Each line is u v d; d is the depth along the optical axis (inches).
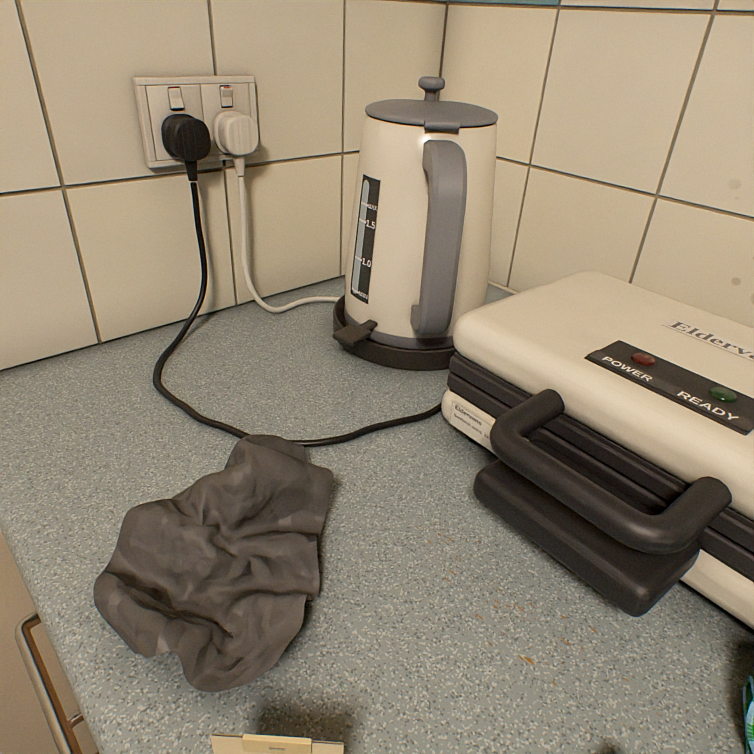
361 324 21.96
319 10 22.87
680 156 21.53
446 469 17.58
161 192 21.79
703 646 13.00
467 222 20.37
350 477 17.07
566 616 13.45
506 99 26.09
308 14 22.65
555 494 12.32
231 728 11.03
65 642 12.42
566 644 12.85
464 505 16.32
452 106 19.82
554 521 13.09
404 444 18.50
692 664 12.62
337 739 10.96
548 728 11.32
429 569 14.38
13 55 17.25
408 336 22.05
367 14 24.32
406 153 19.12
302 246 27.25
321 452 17.96
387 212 20.20
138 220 21.67
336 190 27.16
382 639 12.72
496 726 11.30
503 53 25.50
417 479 17.14
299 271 27.77
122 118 19.86
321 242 27.90
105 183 20.47
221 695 11.54
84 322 21.98
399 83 26.92
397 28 25.58
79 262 21.03
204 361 22.18
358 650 12.48
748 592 12.48
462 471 17.54
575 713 11.59
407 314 21.57
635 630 13.24
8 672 27.06
